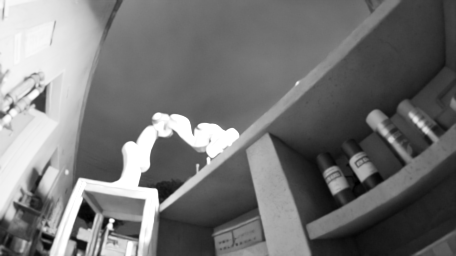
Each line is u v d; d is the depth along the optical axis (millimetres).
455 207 291
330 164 463
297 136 651
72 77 1807
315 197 529
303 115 580
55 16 882
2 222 930
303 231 353
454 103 231
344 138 695
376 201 266
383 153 614
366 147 694
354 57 436
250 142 647
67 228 520
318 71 497
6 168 1133
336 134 670
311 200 490
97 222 850
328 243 388
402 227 428
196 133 1098
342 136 684
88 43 1750
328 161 472
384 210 316
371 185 360
